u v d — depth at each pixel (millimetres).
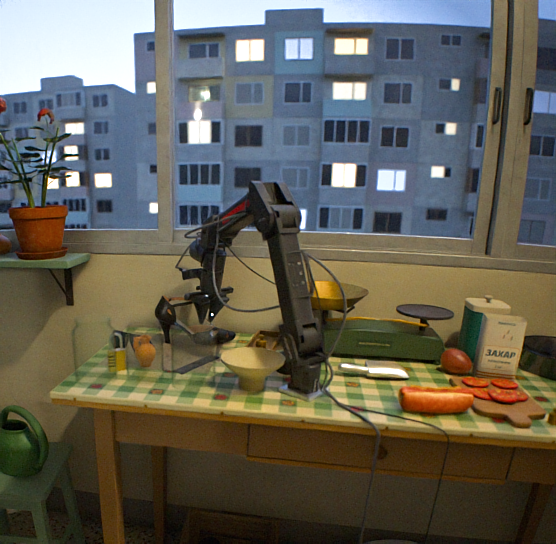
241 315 1527
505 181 1234
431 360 1279
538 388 1092
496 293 1320
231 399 1070
